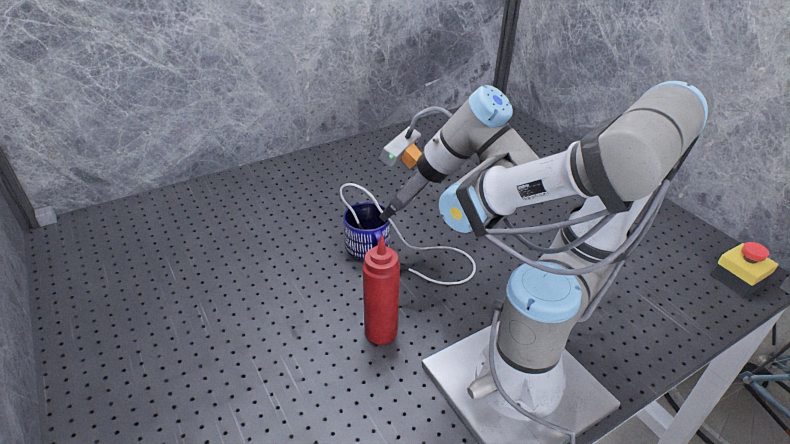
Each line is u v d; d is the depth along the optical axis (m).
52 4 0.878
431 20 1.295
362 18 1.194
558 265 0.688
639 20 1.106
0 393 0.621
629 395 0.783
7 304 0.768
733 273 0.949
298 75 1.188
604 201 0.533
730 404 1.646
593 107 1.280
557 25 1.297
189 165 1.169
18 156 0.978
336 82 1.250
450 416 0.747
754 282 0.921
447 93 1.457
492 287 0.949
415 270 0.978
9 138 0.954
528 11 1.364
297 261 0.988
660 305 0.932
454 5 1.307
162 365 0.800
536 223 1.098
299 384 0.781
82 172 1.055
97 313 0.876
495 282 0.959
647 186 0.499
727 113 1.010
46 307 0.883
